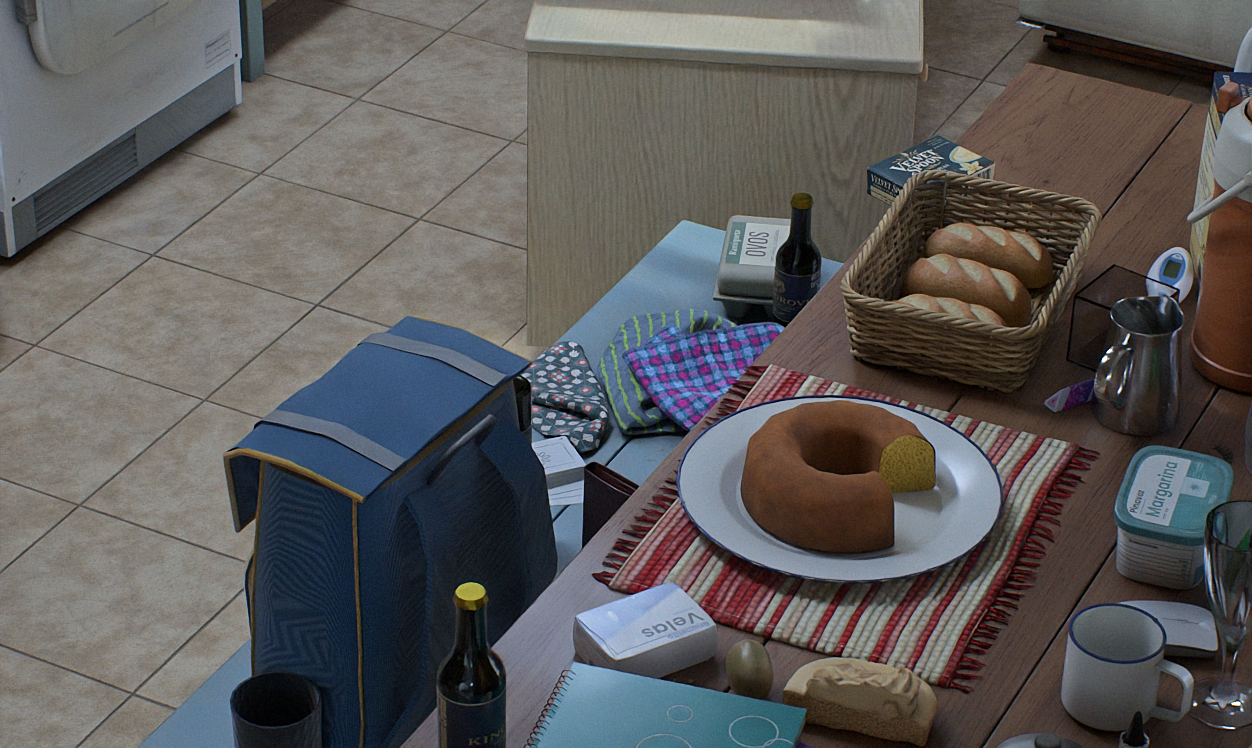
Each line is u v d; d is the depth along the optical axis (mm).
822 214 4045
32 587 3922
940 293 3041
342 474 2745
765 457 2731
